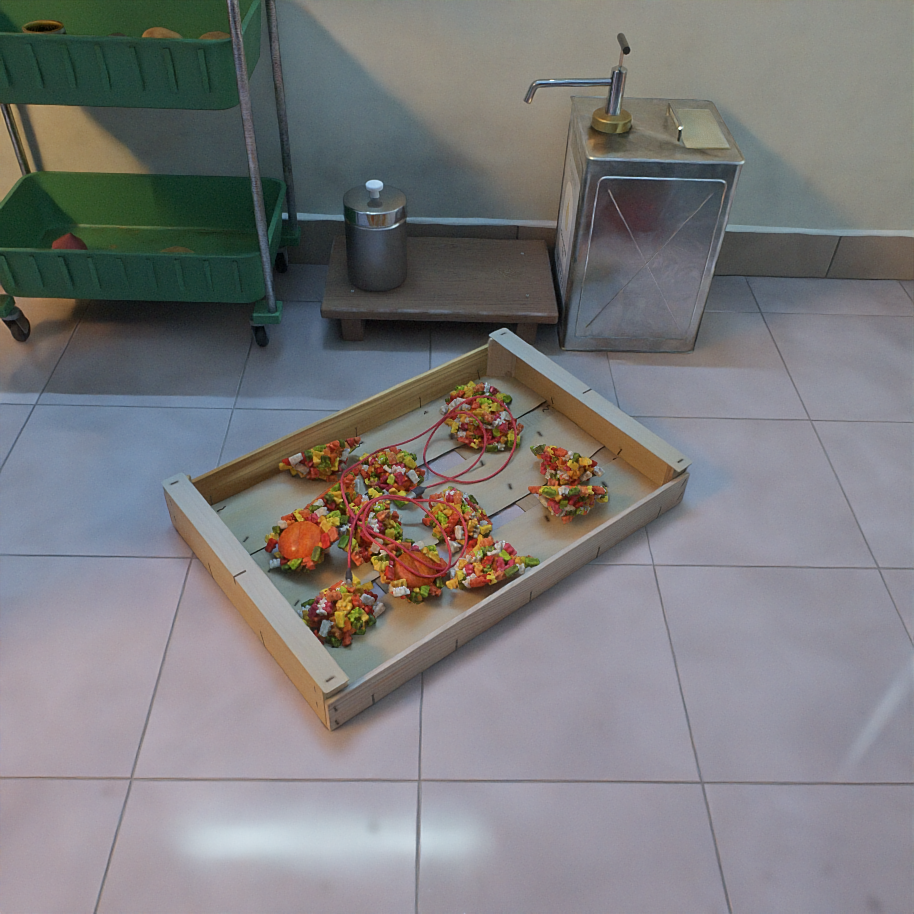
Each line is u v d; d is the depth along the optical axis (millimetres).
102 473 1272
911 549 1221
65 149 1548
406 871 880
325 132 1532
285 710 1005
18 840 888
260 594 1023
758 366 1518
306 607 1087
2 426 1337
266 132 1531
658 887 878
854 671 1072
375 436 1342
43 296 1433
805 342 1576
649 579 1165
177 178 1556
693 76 1473
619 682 1049
